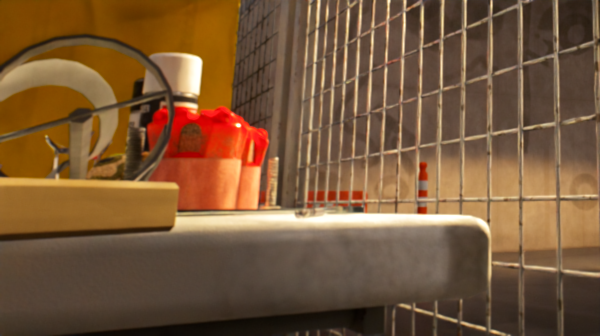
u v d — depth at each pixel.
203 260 0.336
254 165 0.720
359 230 0.378
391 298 0.380
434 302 0.663
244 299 0.342
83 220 0.176
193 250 0.335
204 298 0.333
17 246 0.303
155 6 1.298
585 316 4.962
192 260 0.334
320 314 0.468
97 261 0.315
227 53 1.344
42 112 1.178
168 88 0.374
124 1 1.274
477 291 0.406
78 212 0.175
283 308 0.352
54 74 0.397
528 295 6.122
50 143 0.690
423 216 0.417
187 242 0.335
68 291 0.307
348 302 0.368
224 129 0.586
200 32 1.328
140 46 1.272
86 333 0.402
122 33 1.261
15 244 0.303
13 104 1.160
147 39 1.280
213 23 1.343
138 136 0.373
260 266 0.348
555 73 0.540
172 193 0.205
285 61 1.176
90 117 0.355
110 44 0.372
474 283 0.404
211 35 1.337
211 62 1.327
